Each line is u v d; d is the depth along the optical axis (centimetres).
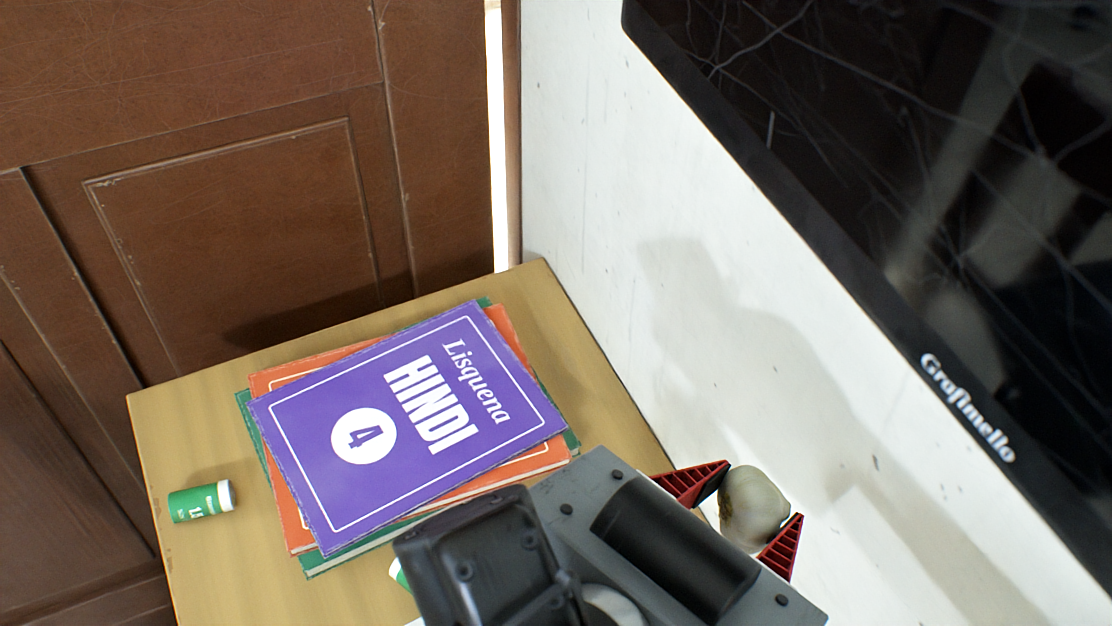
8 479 105.9
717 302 64.7
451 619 35.4
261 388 83.0
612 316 84.9
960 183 28.0
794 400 59.3
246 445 82.6
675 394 77.1
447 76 88.4
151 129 80.0
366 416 80.6
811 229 36.1
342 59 82.5
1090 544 28.0
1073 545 28.7
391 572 73.8
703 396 72.0
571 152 80.9
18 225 81.7
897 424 49.9
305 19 78.2
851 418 53.8
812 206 35.5
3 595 121.6
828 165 33.7
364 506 75.3
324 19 78.9
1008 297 27.8
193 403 85.2
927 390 46.6
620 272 79.5
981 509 45.8
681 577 41.1
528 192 95.8
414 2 81.2
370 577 75.4
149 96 77.7
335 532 73.9
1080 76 23.1
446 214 101.8
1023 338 27.7
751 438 66.7
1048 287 26.2
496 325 88.0
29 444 103.1
